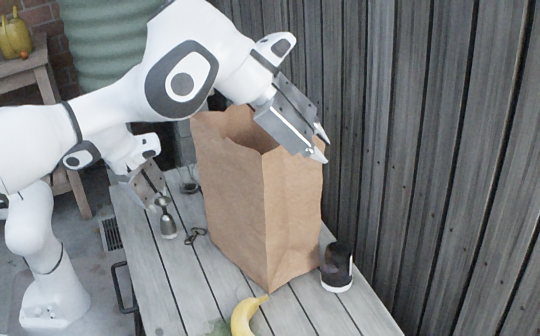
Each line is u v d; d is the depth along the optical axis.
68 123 0.699
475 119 0.744
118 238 2.255
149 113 0.681
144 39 1.817
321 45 1.191
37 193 1.263
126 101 0.728
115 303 1.504
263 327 1.114
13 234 1.177
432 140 0.886
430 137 0.889
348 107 1.173
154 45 0.628
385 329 1.062
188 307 1.185
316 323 1.100
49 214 1.266
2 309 2.127
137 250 1.349
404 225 1.102
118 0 1.682
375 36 0.936
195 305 1.186
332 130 1.308
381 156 1.100
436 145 0.879
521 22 0.561
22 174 0.615
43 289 1.405
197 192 1.491
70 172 2.265
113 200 1.528
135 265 1.310
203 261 1.283
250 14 1.591
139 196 1.239
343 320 1.095
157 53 0.627
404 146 0.991
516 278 0.775
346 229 1.428
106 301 1.515
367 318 1.089
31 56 1.910
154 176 1.253
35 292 1.435
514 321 0.807
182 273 1.264
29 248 1.201
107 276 1.589
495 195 0.764
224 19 0.635
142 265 1.306
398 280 1.222
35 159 0.612
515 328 0.809
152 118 0.706
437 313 1.071
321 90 1.287
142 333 1.730
